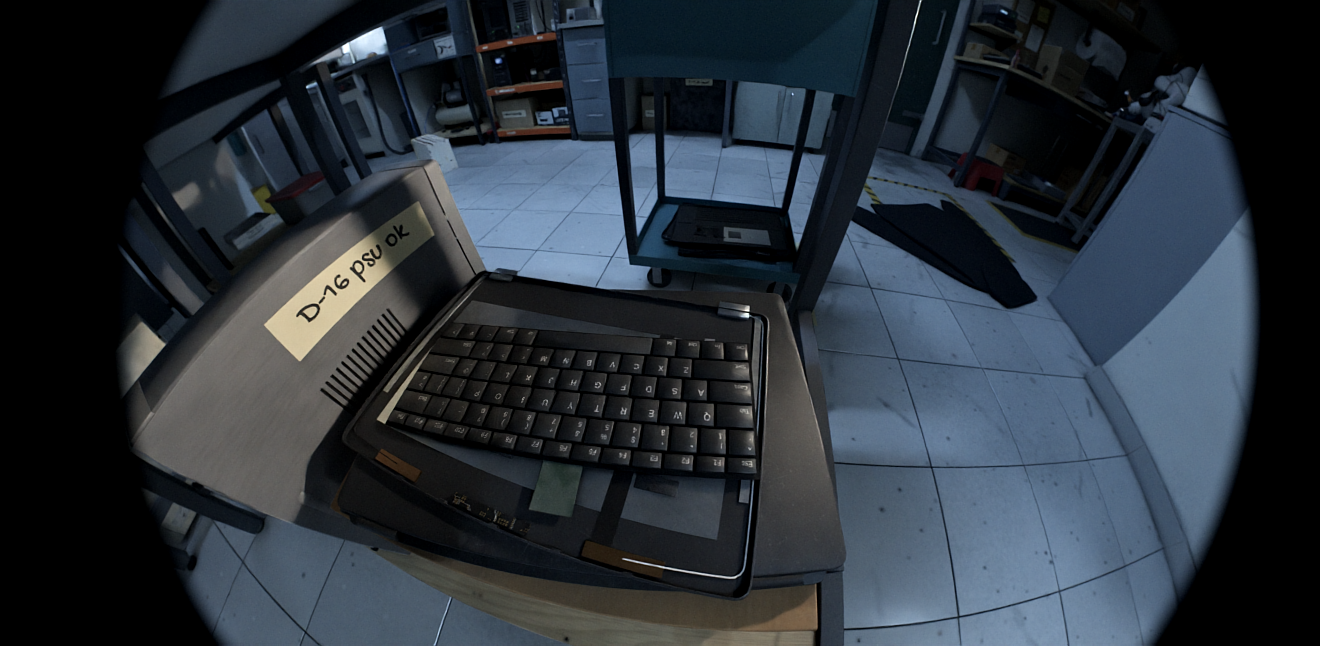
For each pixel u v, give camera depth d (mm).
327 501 184
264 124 1310
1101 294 709
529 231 1157
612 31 435
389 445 182
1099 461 484
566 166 1686
